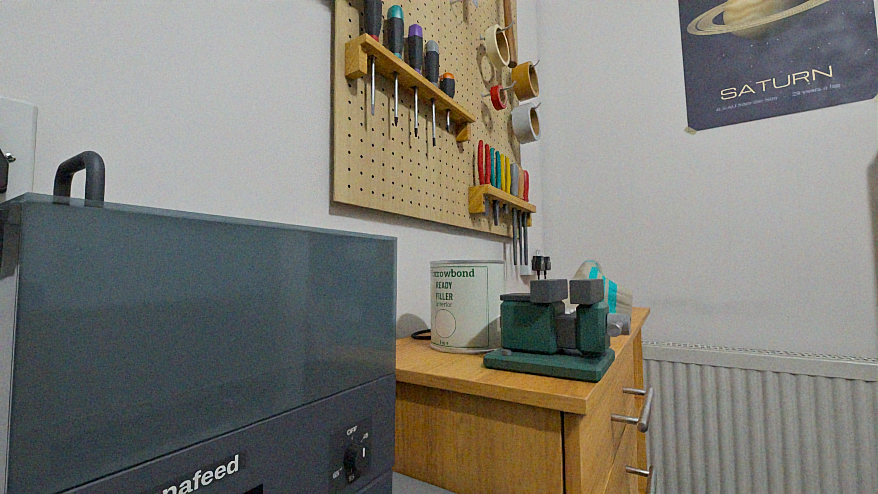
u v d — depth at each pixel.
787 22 1.053
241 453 0.240
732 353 1.014
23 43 0.284
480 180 0.857
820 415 0.917
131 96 0.342
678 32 1.198
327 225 0.530
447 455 0.400
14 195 0.255
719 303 1.110
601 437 0.414
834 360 0.910
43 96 0.293
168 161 0.365
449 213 0.781
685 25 1.187
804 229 1.017
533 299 0.414
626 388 0.578
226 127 0.414
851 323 0.961
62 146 0.301
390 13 0.604
